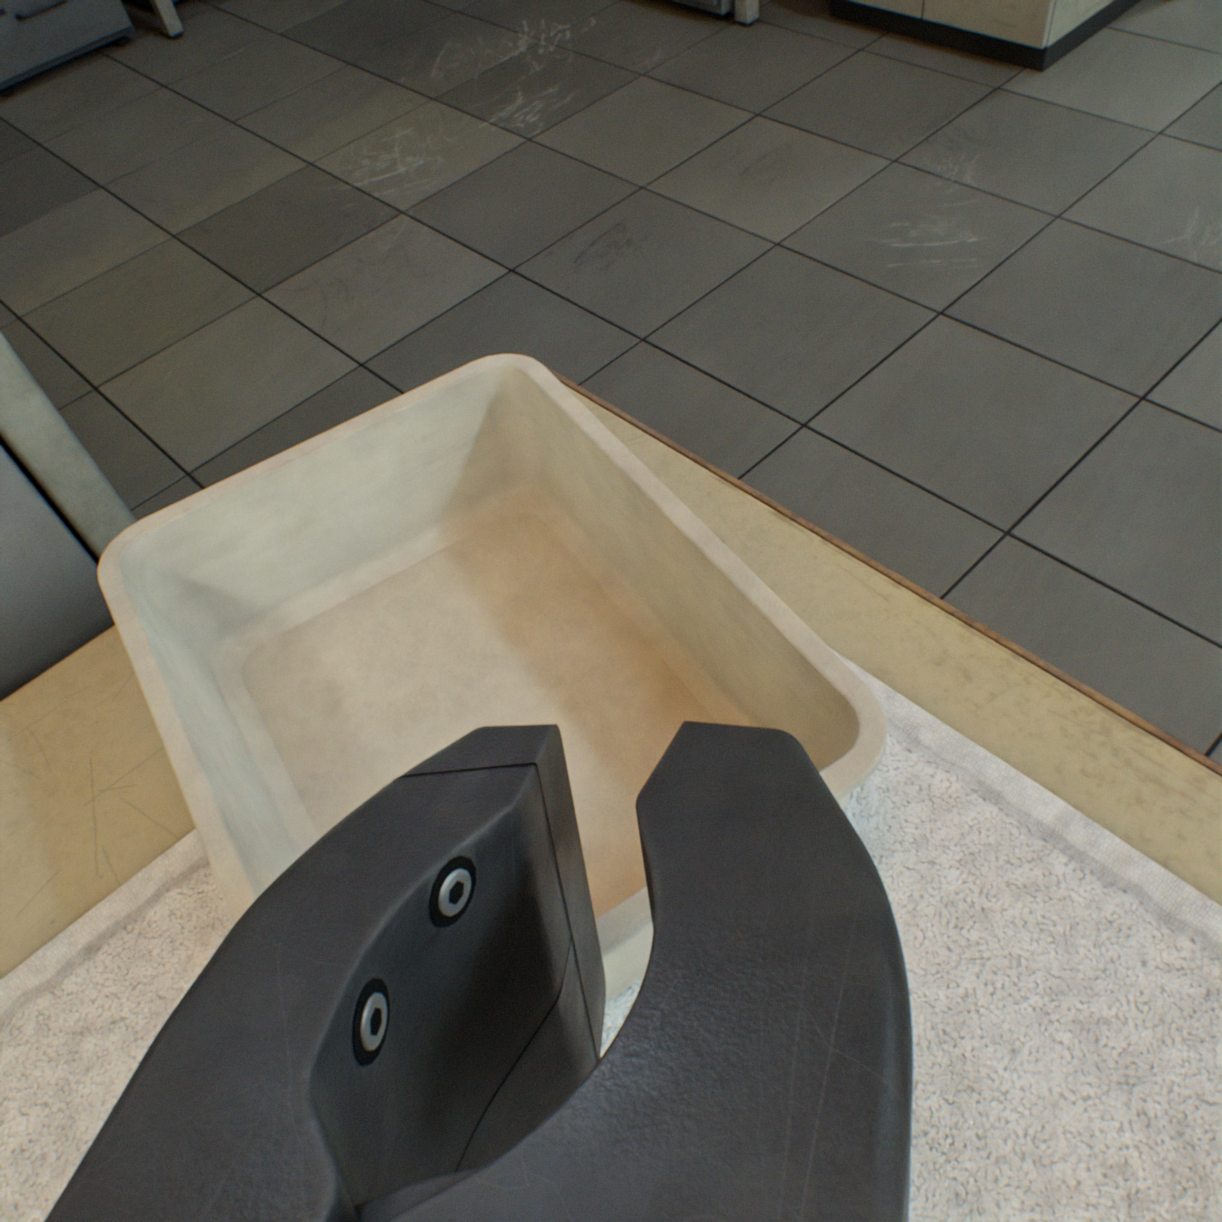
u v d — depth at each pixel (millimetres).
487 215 1996
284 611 323
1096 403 1473
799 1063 86
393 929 109
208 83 2545
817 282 1733
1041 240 1732
